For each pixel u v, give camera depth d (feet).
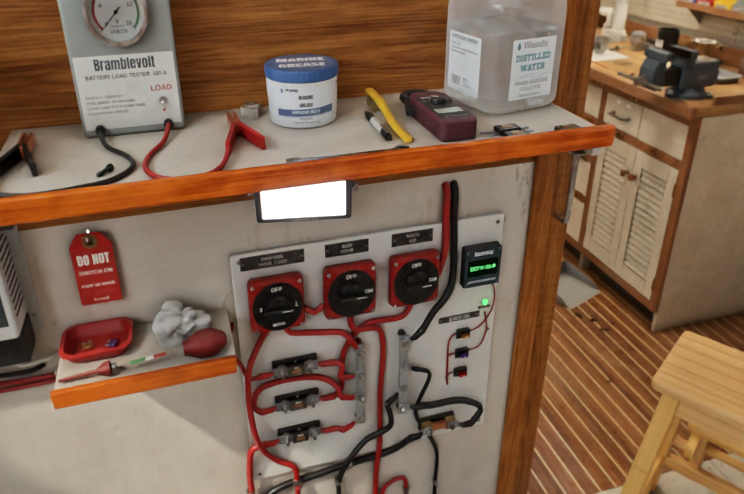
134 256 3.710
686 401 4.722
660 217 8.200
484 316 4.657
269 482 4.759
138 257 3.720
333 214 3.630
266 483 4.754
